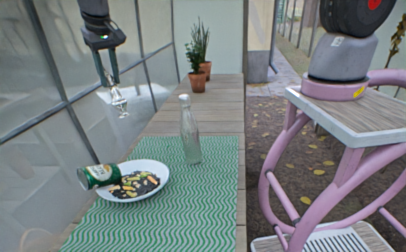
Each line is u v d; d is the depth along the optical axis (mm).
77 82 889
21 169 656
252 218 1699
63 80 816
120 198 715
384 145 485
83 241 621
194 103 1468
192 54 1492
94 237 631
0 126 594
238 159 930
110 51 631
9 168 622
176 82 2261
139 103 1420
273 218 1061
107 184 714
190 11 1957
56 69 751
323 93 572
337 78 549
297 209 1761
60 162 806
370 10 468
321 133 2675
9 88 612
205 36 1681
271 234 1578
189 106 758
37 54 694
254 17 3798
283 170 2173
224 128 1164
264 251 1233
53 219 775
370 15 474
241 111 1340
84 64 907
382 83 704
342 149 2308
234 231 635
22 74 647
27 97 672
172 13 1966
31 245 687
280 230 1064
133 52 1328
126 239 622
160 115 1321
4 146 607
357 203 1797
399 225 1065
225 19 1986
